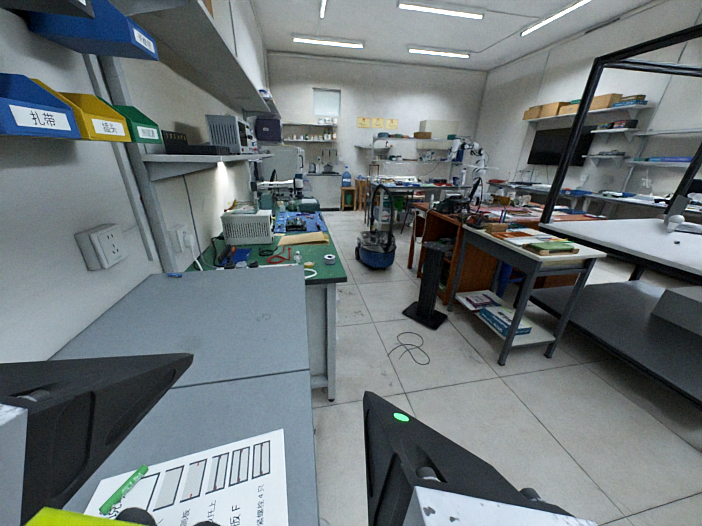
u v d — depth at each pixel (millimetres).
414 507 51
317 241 1281
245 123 1155
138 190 723
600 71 1376
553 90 4041
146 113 782
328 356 1133
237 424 344
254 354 463
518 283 2448
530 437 1121
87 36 456
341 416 1193
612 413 1235
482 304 1791
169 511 259
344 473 980
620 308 1702
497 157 5245
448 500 51
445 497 52
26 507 54
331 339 1097
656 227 1687
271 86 4744
